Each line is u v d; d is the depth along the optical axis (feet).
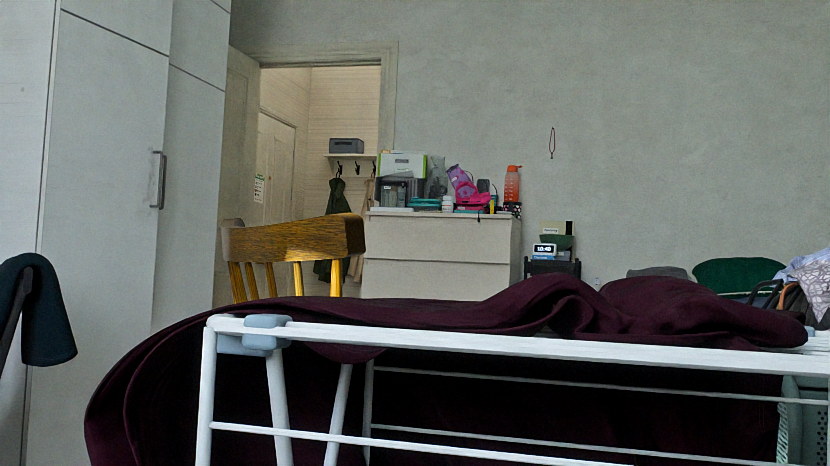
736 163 11.688
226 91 12.875
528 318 1.993
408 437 3.185
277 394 2.053
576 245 12.219
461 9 12.993
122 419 2.249
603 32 12.351
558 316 1.925
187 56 9.428
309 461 2.804
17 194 7.188
